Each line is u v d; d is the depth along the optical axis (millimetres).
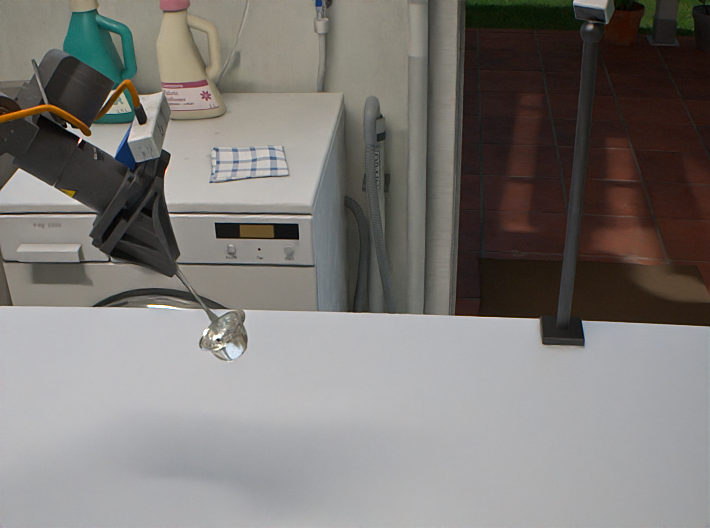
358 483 1248
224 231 1827
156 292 1947
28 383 1460
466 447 1287
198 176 1887
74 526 1222
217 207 1802
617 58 4764
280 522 1205
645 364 1400
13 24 2247
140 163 1009
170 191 1845
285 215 1793
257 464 1288
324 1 2074
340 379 1416
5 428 1381
